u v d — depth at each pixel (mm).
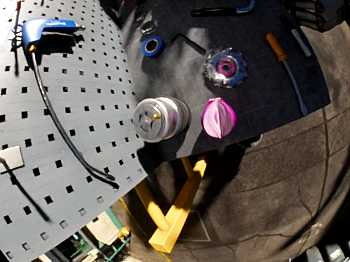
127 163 227
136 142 273
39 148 86
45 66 103
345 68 414
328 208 598
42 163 84
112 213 2030
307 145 797
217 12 216
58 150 113
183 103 276
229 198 1153
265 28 196
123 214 1908
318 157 740
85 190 129
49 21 77
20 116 64
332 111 624
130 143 255
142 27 303
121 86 280
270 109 229
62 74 136
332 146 646
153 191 1489
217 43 246
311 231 688
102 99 216
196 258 1516
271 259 966
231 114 208
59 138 119
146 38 304
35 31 58
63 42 133
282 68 203
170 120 195
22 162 56
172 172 1336
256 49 217
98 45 227
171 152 325
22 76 64
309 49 158
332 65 526
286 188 912
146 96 328
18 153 53
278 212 952
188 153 309
